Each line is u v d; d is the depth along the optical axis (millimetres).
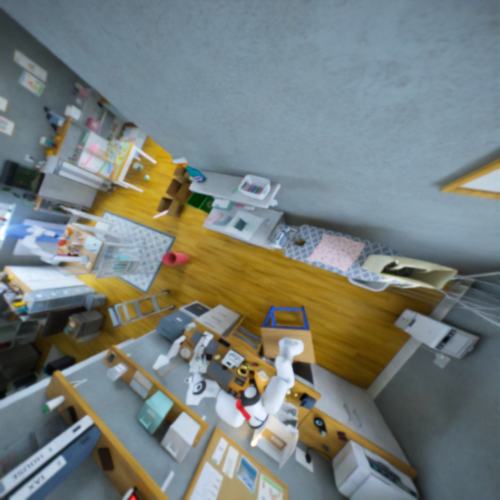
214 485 899
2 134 2498
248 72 355
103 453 817
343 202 812
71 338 3647
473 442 921
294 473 1071
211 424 1190
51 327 2972
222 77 385
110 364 1345
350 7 226
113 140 2698
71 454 740
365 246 1063
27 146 2739
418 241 992
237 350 1488
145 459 915
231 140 615
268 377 1366
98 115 3171
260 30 281
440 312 1508
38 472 708
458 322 1339
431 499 937
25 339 4012
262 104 421
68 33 405
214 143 673
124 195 3282
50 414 966
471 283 1420
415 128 355
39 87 2541
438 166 429
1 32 2116
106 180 3219
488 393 977
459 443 965
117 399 1150
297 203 1036
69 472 770
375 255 961
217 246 2464
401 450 1158
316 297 1949
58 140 2821
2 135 2503
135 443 964
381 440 1183
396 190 583
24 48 2290
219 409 765
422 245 1036
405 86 290
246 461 1044
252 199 878
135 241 3094
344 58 280
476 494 820
